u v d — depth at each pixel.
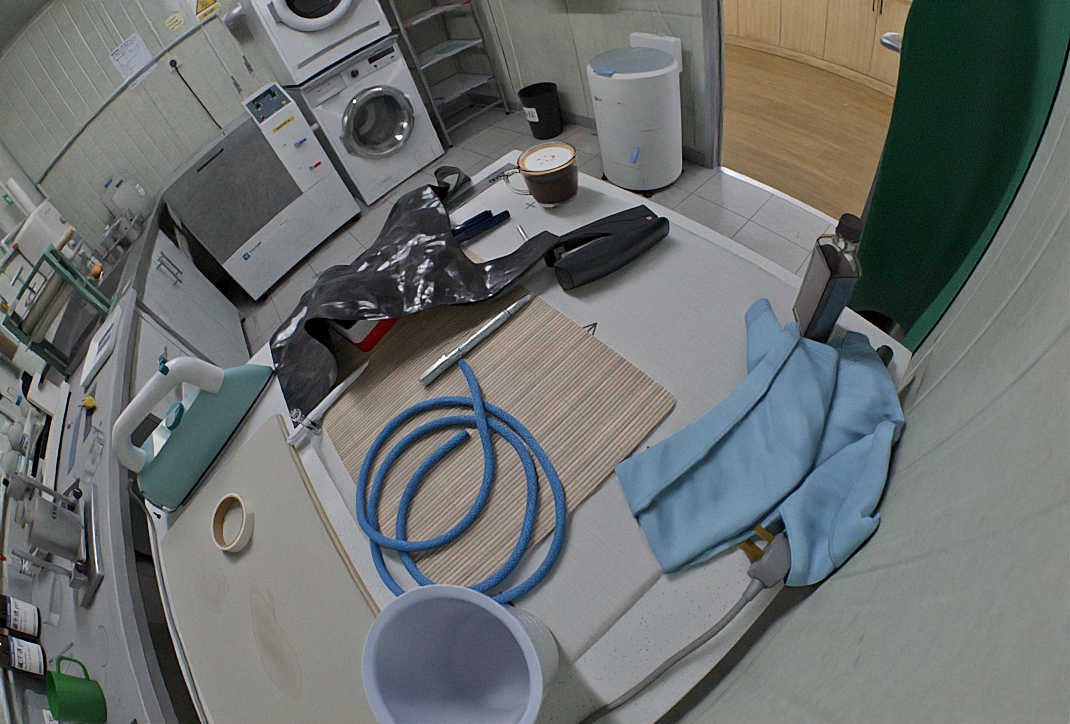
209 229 1.606
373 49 1.677
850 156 1.647
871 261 0.470
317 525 0.362
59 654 0.268
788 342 0.319
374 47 1.637
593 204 0.535
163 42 1.158
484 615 0.298
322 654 0.290
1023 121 0.150
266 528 0.372
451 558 0.330
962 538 0.103
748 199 1.603
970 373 0.182
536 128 2.160
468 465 0.374
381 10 1.548
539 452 0.355
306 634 0.302
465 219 0.583
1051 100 0.089
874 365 0.307
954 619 0.076
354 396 0.450
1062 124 0.081
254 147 1.548
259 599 0.328
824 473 0.268
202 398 0.431
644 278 0.447
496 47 2.164
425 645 0.248
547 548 0.322
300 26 1.322
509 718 0.222
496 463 0.369
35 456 0.510
